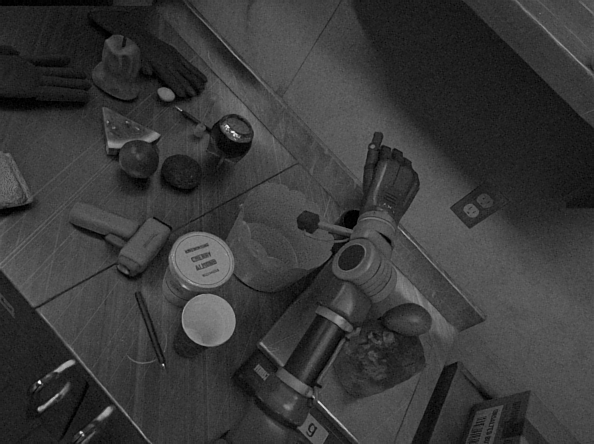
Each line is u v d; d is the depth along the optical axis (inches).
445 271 38.01
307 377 18.93
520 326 37.59
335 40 35.24
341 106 37.80
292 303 28.79
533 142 30.18
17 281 22.13
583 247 31.50
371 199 22.83
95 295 23.83
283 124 40.08
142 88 35.31
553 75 19.83
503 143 31.37
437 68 31.62
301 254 33.19
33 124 27.88
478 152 32.73
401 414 28.23
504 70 29.16
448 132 33.36
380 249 21.82
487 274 37.11
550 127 29.14
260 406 18.44
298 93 39.78
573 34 25.68
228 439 17.77
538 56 19.83
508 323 38.15
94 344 22.38
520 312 36.95
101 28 36.80
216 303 23.48
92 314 23.18
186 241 24.29
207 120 37.44
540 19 20.14
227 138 31.93
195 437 22.46
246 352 26.84
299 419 18.31
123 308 24.26
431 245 39.07
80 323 22.60
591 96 19.38
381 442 26.18
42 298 22.30
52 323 21.89
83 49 34.20
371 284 20.23
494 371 41.53
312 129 40.77
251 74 39.52
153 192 29.96
